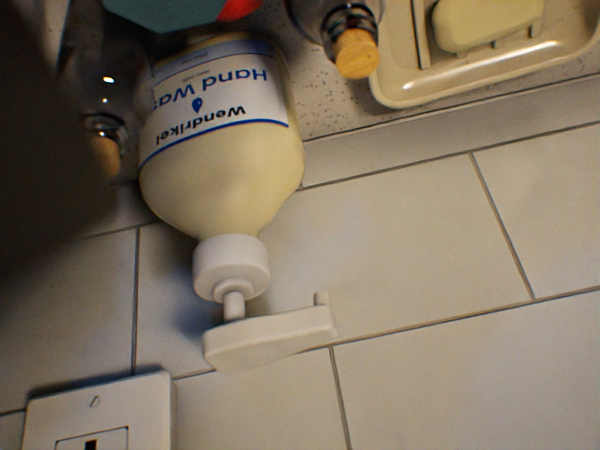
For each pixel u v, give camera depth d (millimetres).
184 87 280
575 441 246
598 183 318
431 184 337
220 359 217
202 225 247
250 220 249
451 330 284
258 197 251
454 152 347
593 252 294
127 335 313
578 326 274
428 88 330
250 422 274
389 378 275
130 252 346
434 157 348
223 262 228
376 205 335
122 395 273
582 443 245
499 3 285
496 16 291
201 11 236
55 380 305
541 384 262
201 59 288
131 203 368
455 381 269
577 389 258
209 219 246
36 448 265
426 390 269
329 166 358
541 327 277
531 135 345
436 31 297
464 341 279
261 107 263
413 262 309
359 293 304
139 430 262
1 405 302
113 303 327
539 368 266
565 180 322
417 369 275
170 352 303
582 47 317
